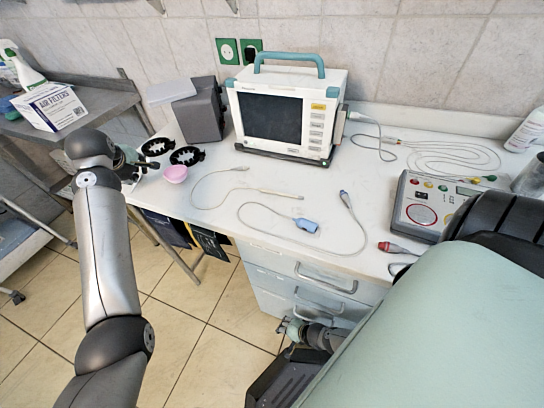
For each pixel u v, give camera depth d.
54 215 1.829
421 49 0.626
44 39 1.135
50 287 1.447
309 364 0.882
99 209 0.374
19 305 1.384
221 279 1.399
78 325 1.282
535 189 0.520
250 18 0.727
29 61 1.306
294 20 0.686
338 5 0.624
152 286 1.402
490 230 0.178
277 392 0.834
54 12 0.994
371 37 0.647
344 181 0.628
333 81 0.556
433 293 0.108
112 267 0.351
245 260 0.703
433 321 0.099
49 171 1.729
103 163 0.416
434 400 0.082
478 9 0.535
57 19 1.016
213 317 1.259
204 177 0.682
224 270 1.437
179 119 0.719
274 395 0.829
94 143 0.406
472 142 0.699
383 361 0.093
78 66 1.184
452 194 0.512
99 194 0.382
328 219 0.547
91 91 1.203
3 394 1.098
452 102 0.687
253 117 0.651
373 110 0.773
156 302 1.336
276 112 0.611
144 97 1.168
